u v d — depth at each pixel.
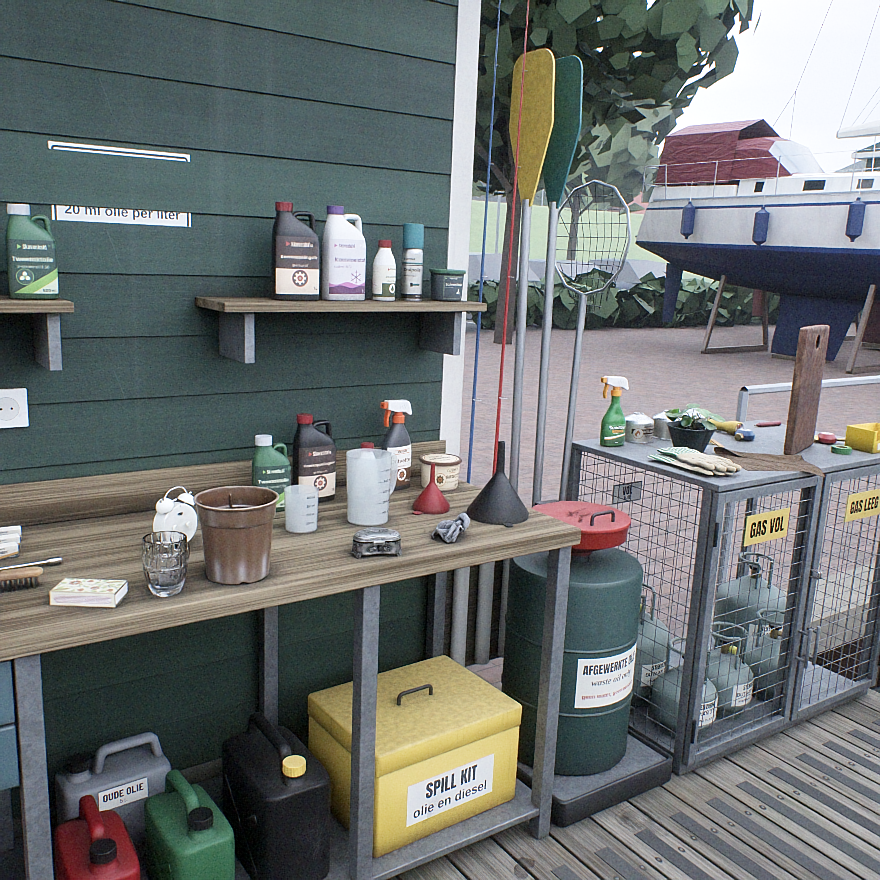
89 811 1.797
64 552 1.809
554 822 2.351
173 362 2.076
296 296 2.071
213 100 2.006
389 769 2.020
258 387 2.207
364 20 2.169
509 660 2.518
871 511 2.866
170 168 1.983
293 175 2.149
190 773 2.324
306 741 2.513
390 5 2.201
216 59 1.990
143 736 2.076
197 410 2.134
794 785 2.572
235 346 2.041
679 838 2.324
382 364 2.399
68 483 1.990
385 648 2.604
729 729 2.792
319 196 2.197
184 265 2.043
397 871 2.033
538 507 2.540
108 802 1.989
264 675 2.326
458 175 2.409
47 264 1.760
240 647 2.330
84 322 1.945
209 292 2.091
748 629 3.210
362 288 2.185
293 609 2.400
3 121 1.779
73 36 1.820
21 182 1.820
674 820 2.391
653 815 2.409
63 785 1.973
